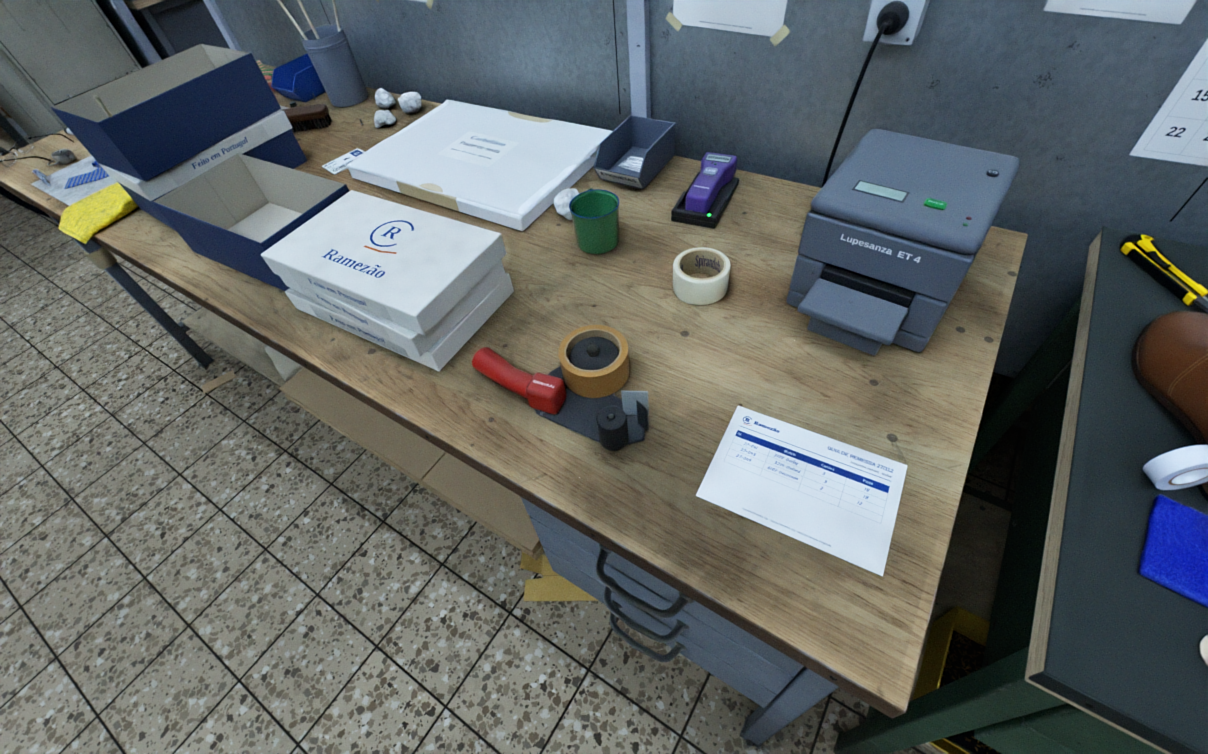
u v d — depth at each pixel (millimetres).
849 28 867
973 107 848
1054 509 578
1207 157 741
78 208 1233
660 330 826
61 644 1472
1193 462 516
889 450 658
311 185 1044
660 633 934
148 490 1773
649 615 890
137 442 1911
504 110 1300
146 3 2527
